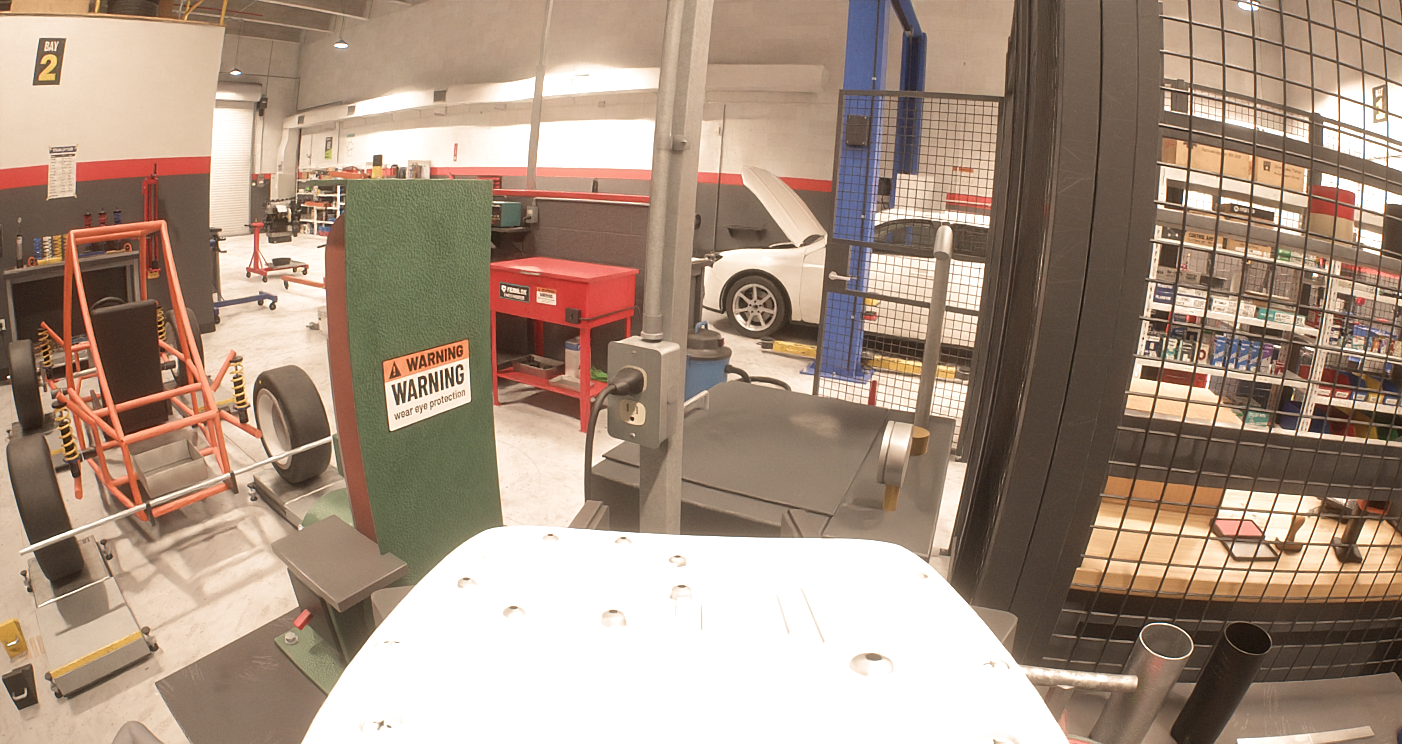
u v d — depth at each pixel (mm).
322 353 4122
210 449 1818
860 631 80
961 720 56
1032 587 757
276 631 497
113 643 799
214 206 11176
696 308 4555
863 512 964
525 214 4092
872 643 76
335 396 421
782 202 6433
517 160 10283
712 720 55
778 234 8836
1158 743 461
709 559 108
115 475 1386
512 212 3962
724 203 9048
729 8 8562
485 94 9883
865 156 4683
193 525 1642
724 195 9029
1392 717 343
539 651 66
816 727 55
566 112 9785
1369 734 337
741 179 8903
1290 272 5856
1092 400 701
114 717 649
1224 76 593
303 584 455
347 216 363
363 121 11855
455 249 474
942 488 1066
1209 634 782
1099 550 866
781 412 1397
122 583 1133
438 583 84
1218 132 679
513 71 10079
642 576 96
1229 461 722
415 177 10719
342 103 12134
